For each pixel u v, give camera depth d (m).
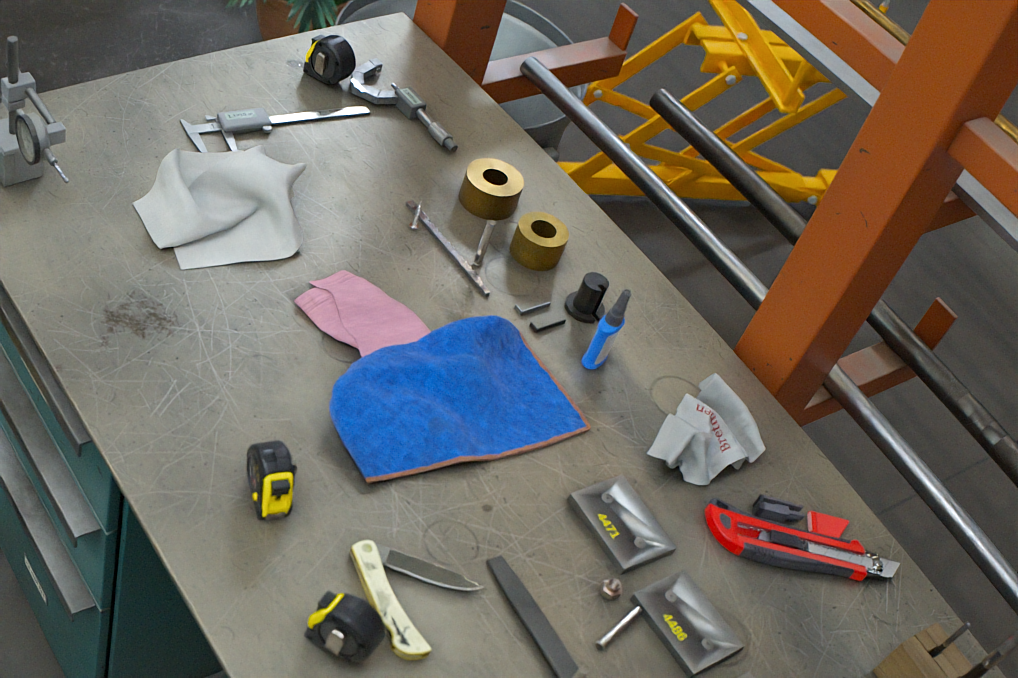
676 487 1.300
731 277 1.632
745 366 1.402
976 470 2.478
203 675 1.974
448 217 1.524
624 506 1.269
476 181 1.504
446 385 1.334
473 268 1.475
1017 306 2.777
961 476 2.467
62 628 1.944
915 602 1.224
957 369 2.644
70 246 1.476
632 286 1.468
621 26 1.932
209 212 1.498
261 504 1.250
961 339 2.700
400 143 1.602
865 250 1.208
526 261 1.472
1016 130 1.277
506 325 1.378
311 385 1.365
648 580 1.233
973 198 1.217
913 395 2.592
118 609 1.681
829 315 1.288
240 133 1.602
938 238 2.901
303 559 1.240
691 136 1.797
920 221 1.202
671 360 1.402
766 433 1.346
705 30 2.535
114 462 1.301
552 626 1.202
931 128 1.079
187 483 1.288
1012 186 1.044
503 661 1.180
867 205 1.185
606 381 1.381
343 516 1.269
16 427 1.641
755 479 1.309
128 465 1.299
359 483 1.293
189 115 1.620
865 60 1.151
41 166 1.531
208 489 1.285
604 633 1.198
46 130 1.382
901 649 1.131
